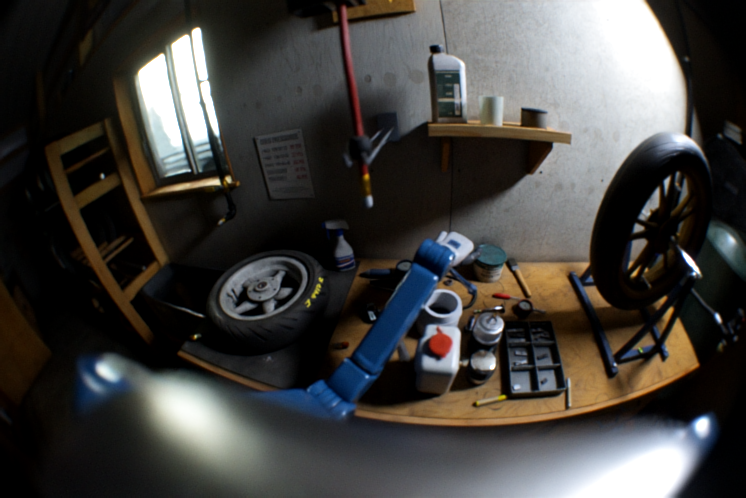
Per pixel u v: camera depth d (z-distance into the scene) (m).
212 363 0.707
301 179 0.999
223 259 1.411
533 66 0.568
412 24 0.610
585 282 0.728
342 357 0.714
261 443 0.057
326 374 0.668
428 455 0.058
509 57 0.581
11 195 1.709
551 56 0.525
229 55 0.776
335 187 0.986
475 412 0.497
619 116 0.518
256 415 0.073
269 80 0.810
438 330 0.537
